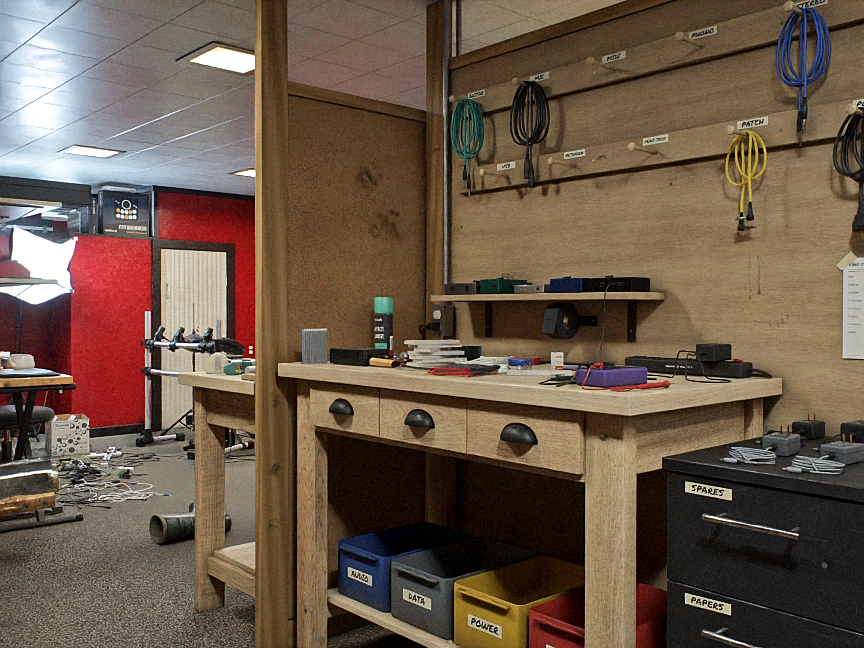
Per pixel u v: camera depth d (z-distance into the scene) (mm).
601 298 2088
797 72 1876
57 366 6677
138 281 6780
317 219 2524
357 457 2638
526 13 2867
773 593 1399
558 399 1619
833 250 1820
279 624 2445
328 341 2557
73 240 6193
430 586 2081
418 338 2804
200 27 3020
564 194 2373
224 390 2560
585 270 2320
